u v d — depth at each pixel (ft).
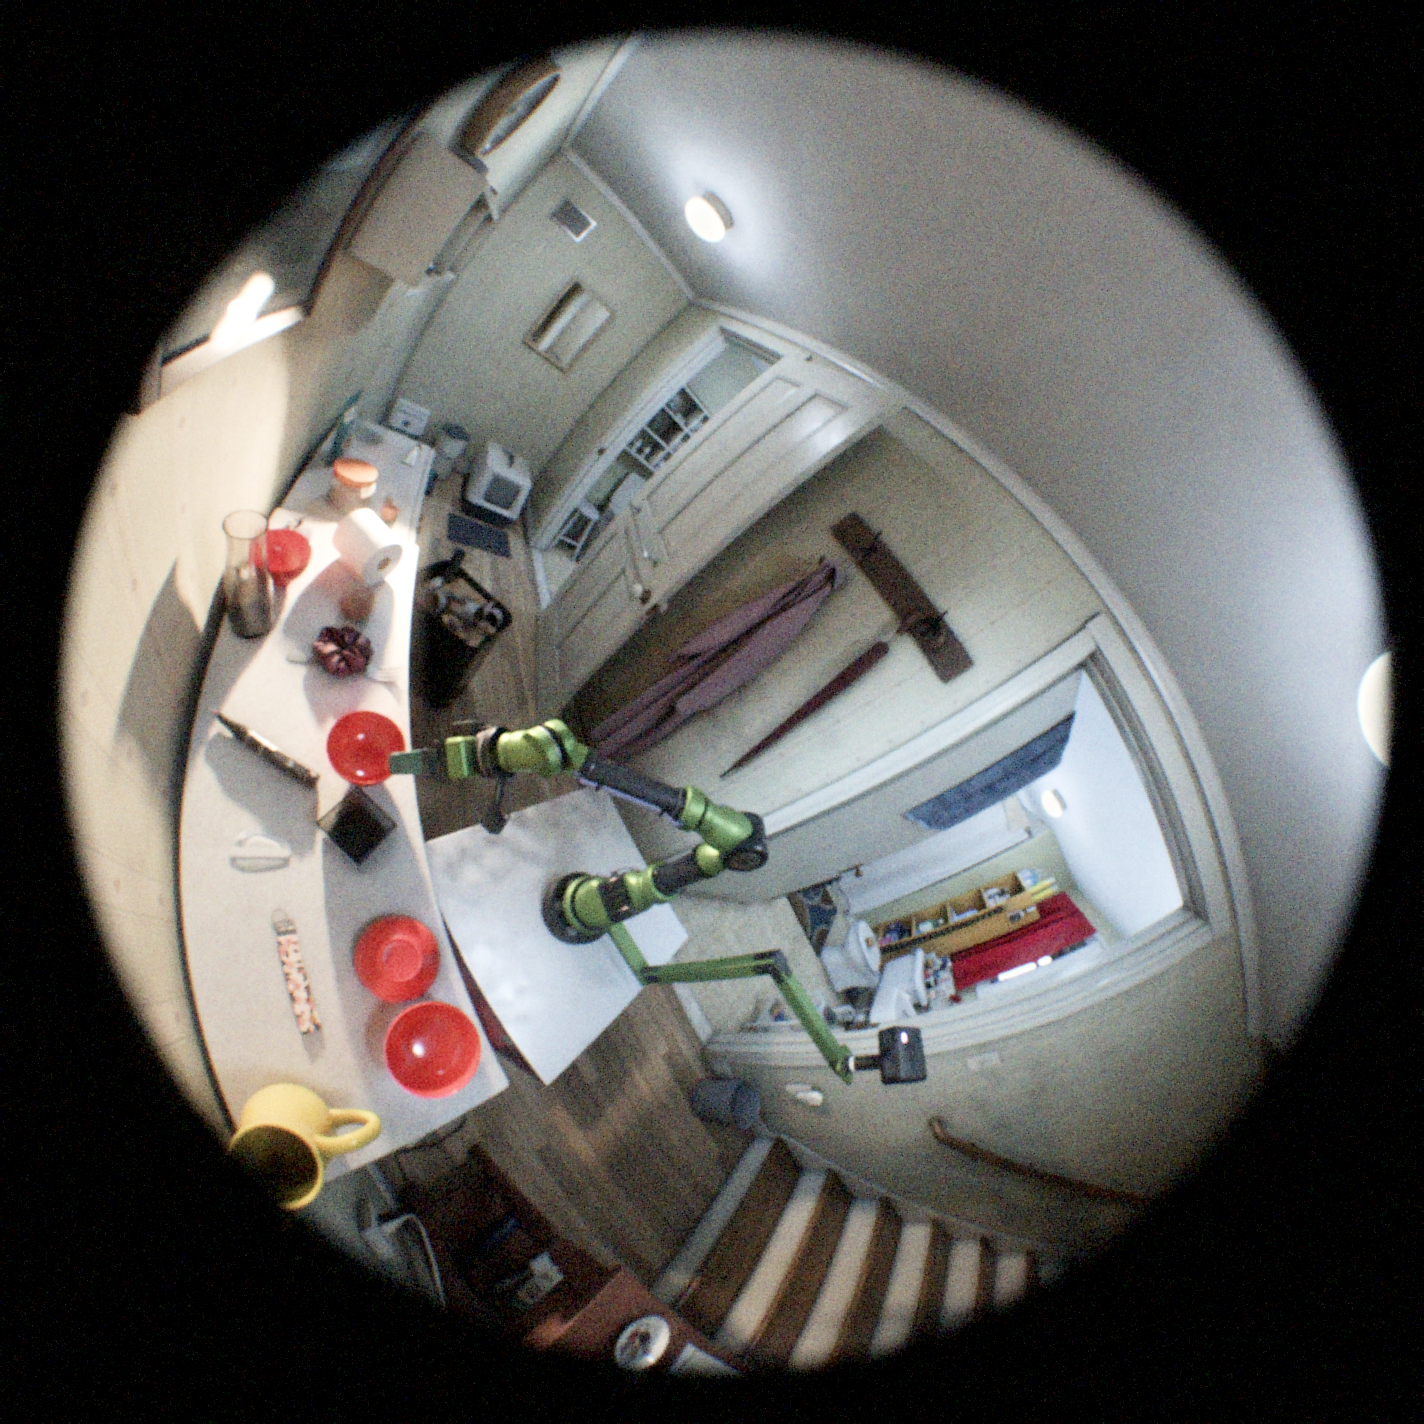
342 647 1.260
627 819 4.724
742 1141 2.976
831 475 3.354
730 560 4.018
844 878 9.930
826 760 3.277
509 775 1.259
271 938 0.513
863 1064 1.280
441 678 3.368
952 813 3.865
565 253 3.180
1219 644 0.967
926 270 1.251
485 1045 0.933
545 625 5.843
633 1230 1.335
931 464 2.760
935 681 2.767
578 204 2.401
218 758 0.575
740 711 3.829
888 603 3.021
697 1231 1.556
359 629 1.411
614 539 4.937
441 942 1.087
